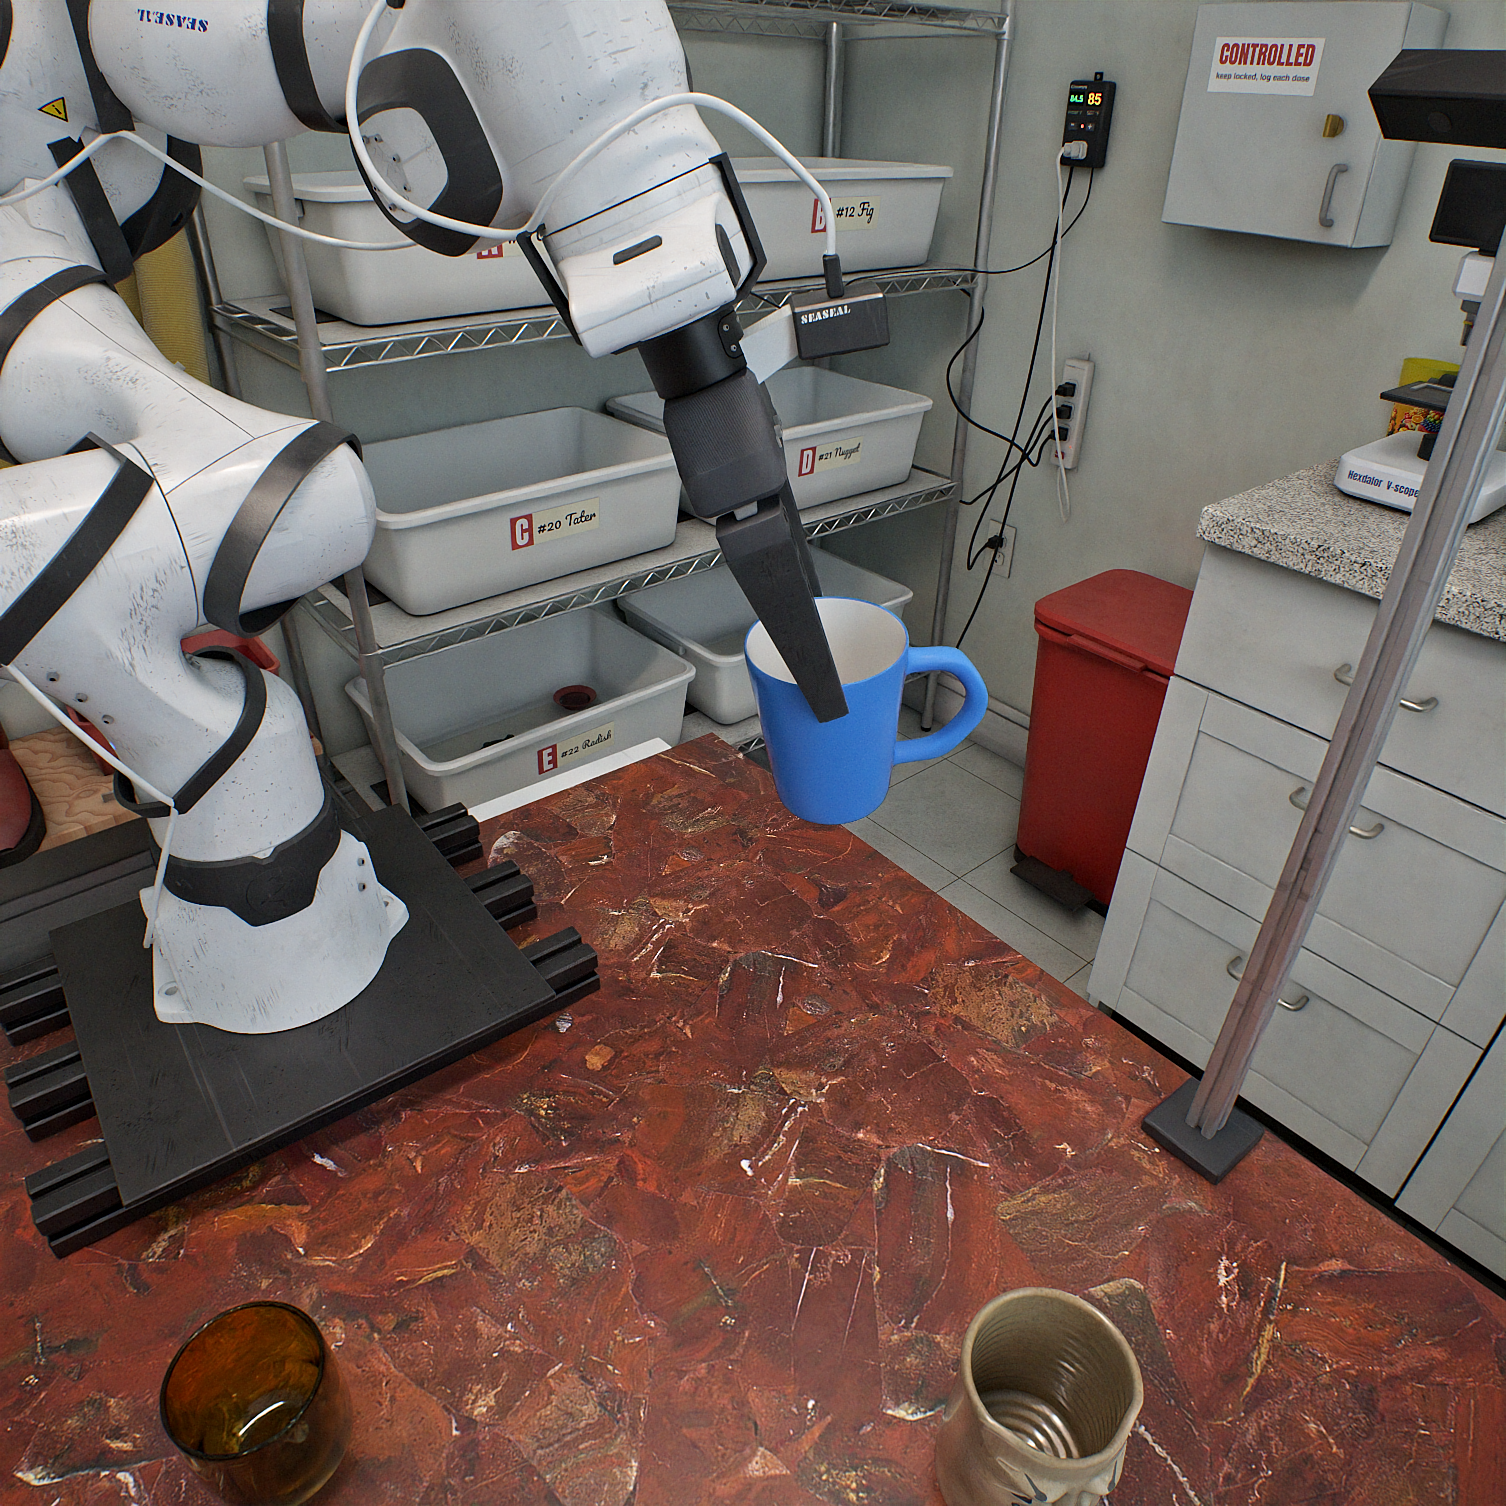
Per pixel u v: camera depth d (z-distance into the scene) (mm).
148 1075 659
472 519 1503
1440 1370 550
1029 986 809
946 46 1876
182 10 508
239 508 549
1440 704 1058
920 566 2401
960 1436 468
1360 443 1566
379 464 1740
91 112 601
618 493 1656
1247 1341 568
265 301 1511
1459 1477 502
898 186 1752
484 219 447
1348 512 1165
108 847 1785
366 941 737
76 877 1763
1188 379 1748
